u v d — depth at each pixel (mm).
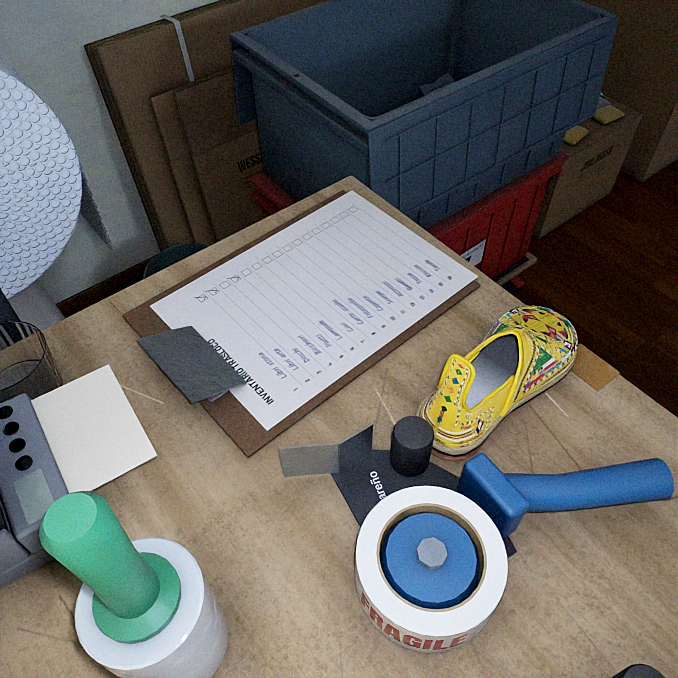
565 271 1774
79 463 499
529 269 1781
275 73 1107
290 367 623
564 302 1700
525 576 494
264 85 1168
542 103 1160
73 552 282
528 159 1308
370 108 1456
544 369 577
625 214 1925
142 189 1473
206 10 1338
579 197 1850
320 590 490
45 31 1209
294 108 1120
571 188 1775
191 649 384
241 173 1542
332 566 502
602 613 476
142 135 1369
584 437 572
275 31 1175
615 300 1701
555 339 585
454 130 1055
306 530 521
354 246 734
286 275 705
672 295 1709
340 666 456
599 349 1596
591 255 1813
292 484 547
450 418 528
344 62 1323
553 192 1716
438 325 660
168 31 1290
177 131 1400
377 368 626
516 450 565
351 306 674
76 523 285
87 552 284
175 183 1478
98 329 664
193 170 1474
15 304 1027
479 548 464
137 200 1577
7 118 639
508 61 1061
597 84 1242
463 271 704
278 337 648
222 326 659
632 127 1778
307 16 1198
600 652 458
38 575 501
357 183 815
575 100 1227
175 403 603
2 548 455
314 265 715
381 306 673
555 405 595
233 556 508
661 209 1938
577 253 1820
